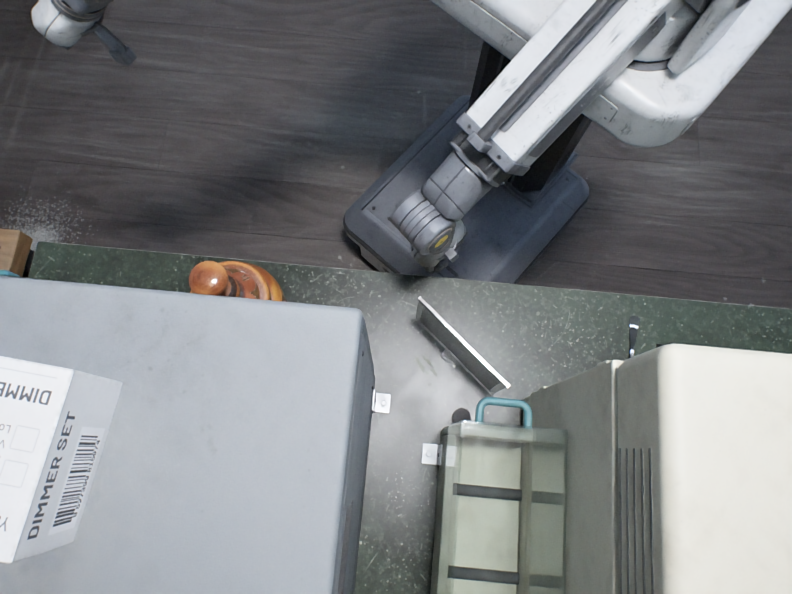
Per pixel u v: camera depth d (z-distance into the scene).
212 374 0.459
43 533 0.384
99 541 0.427
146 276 0.968
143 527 0.430
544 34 0.633
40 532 0.380
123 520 0.431
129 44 1.992
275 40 2.002
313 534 0.430
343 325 0.471
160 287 0.963
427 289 0.967
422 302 0.824
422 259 0.880
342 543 0.485
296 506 0.435
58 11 0.655
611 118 0.743
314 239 1.815
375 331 0.948
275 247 1.807
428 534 0.868
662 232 1.833
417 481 0.888
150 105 1.931
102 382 0.425
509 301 0.963
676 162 1.897
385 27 2.020
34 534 0.374
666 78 0.703
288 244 1.810
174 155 1.885
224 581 0.421
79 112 1.922
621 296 0.967
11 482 0.366
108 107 1.928
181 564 0.423
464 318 0.955
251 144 1.898
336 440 0.447
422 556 0.861
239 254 1.800
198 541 0.428
